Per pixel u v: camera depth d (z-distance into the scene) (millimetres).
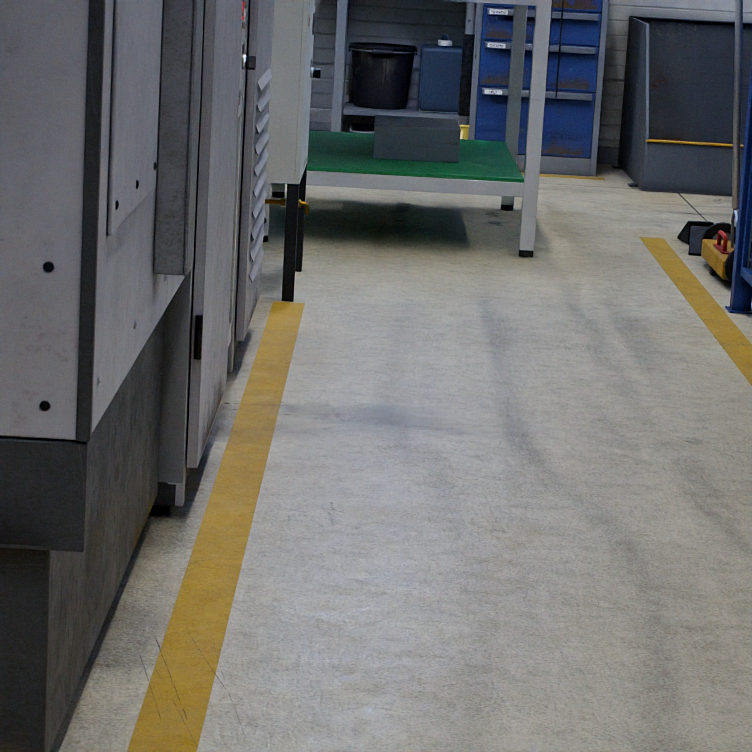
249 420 4316
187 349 3539
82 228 2259
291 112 5567
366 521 3645
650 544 3606
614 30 9367
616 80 9416
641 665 3008
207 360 3674
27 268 2270
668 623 3199
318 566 3379
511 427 4389
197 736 2656
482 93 8841
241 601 3186
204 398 3655
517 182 6611
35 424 2302
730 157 8501
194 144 2880
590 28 8820
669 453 4246
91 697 2767
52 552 2381
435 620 3151
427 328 5401
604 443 4298
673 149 8496
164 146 2844
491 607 3225
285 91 5556
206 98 3463
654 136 9423
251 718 2727
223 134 3744
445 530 3619
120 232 2493
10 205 2257
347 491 3828
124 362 2608
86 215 2255
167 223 2864
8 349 2287
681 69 9366
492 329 5437
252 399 4503
